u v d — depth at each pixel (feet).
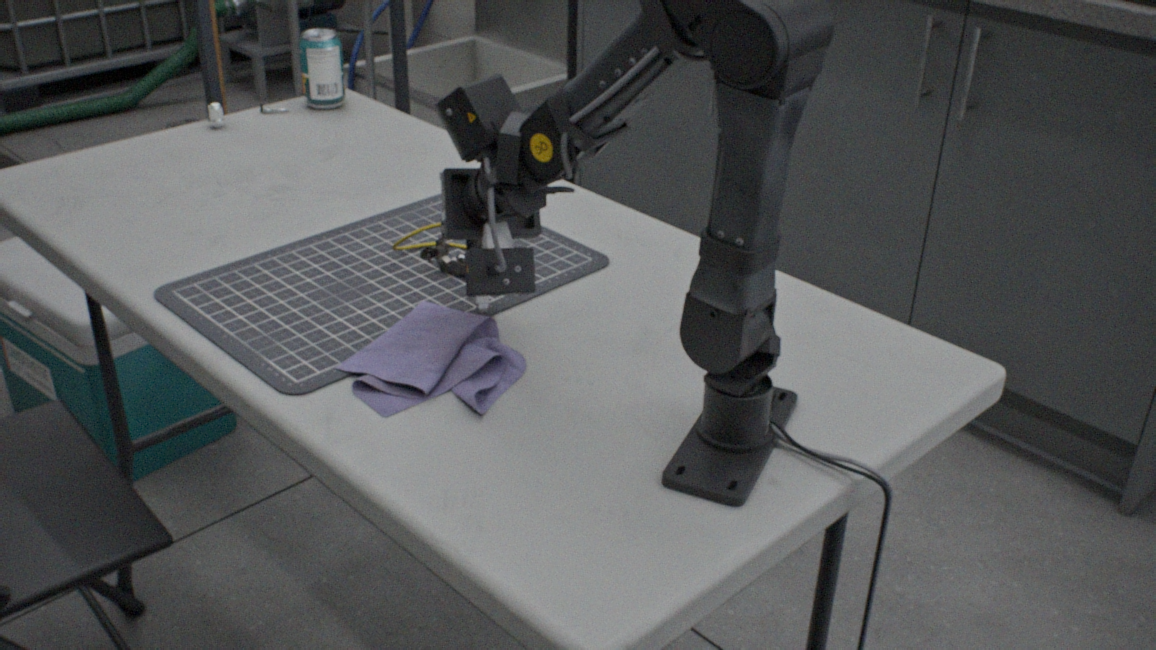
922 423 3.631
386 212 4.905
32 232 4.760
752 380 3.350
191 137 5.654
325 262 4.486
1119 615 6.357
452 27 13.393
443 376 3.774
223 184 5.157
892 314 7.873
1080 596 6.482
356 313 4.140
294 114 5.970
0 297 7.151
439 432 3.527
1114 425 6.961
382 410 3.618
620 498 3.265
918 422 3.630
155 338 4.117
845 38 7.413
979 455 7.635
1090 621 6.312
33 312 6.895
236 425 7.733
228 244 4.630
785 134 2.988
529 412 3.631
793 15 2.812
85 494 4.772
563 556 3.047
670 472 3.318
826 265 8.144
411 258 4.531
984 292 7.300
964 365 3.931
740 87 2.859
